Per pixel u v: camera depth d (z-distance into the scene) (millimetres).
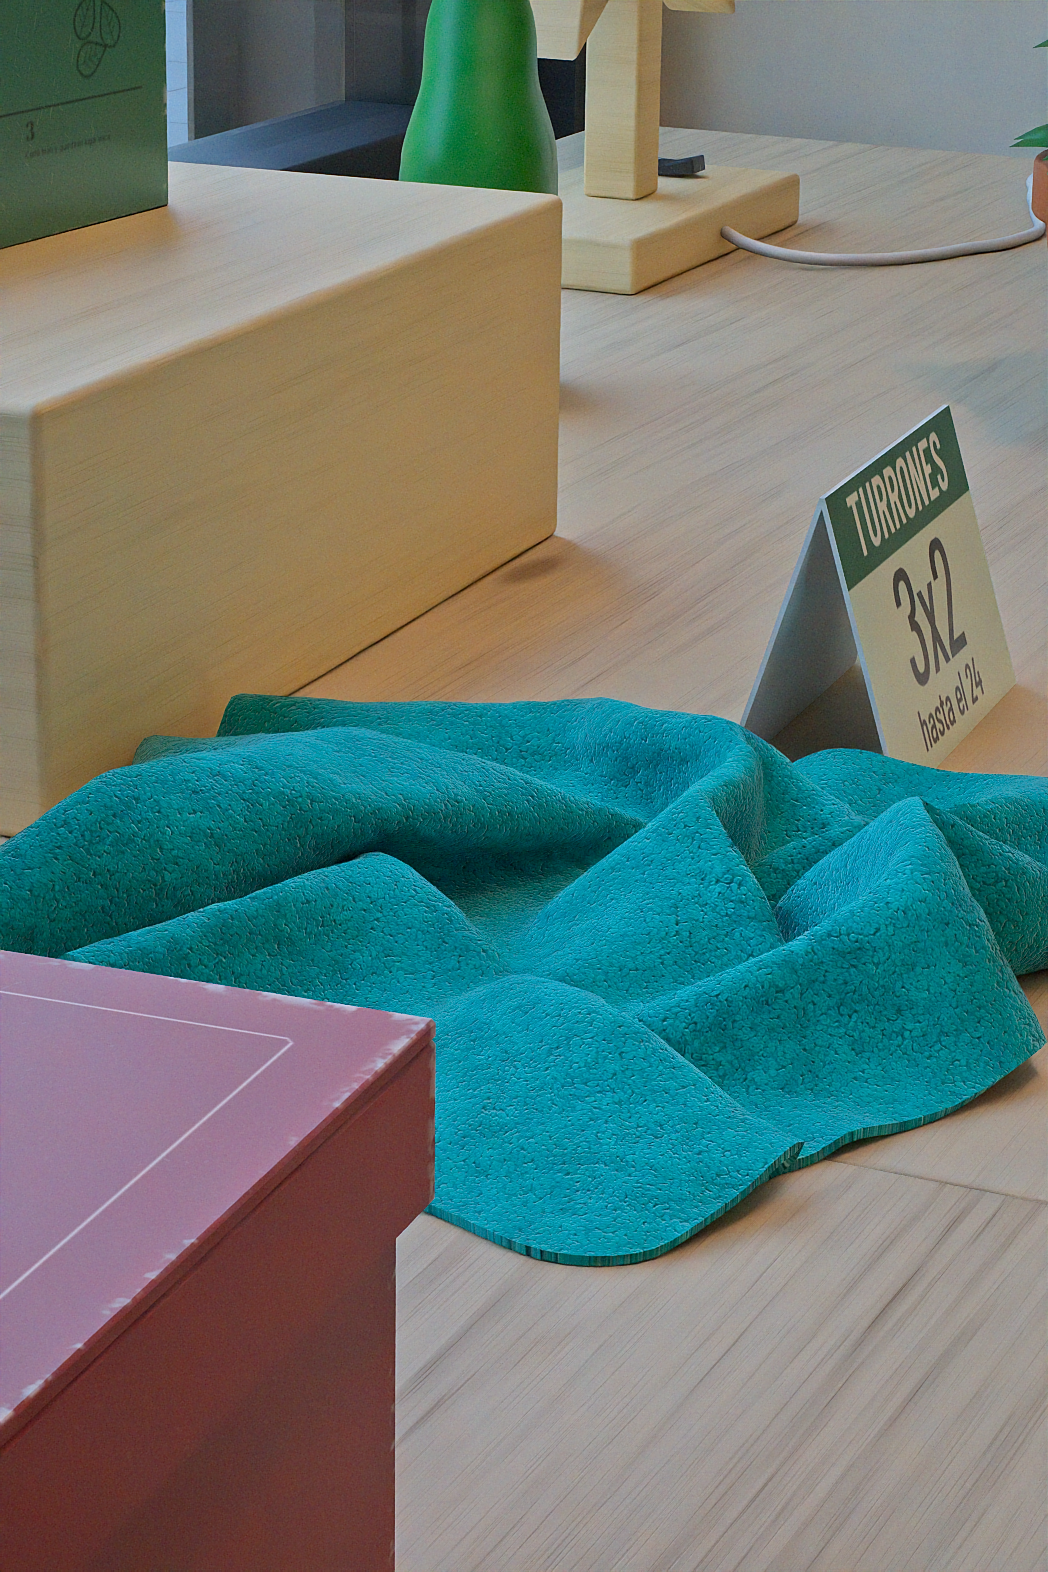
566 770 847
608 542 1084
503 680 954
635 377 1293
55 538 812
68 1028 495
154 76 1013
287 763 765
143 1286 424
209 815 745
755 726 886
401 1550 545
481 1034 695
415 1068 496
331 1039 493
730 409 1249
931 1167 675
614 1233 639
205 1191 448
